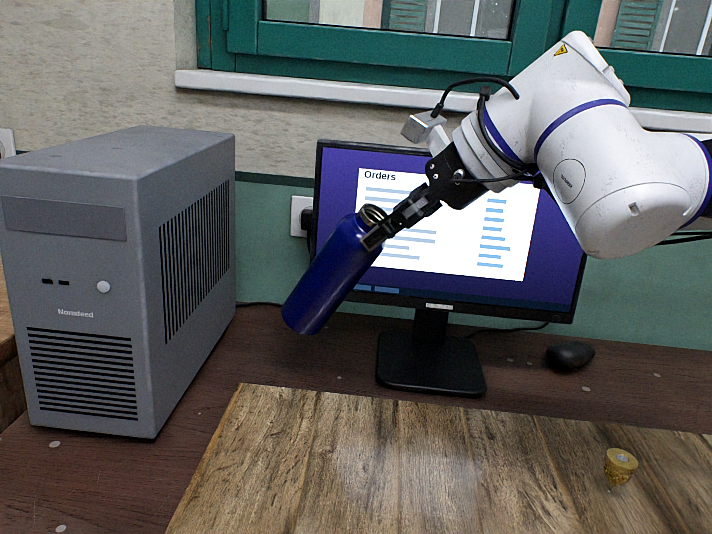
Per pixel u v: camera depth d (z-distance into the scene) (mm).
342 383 867
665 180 457
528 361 980
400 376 878
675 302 1080
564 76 531
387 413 798
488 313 869
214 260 869
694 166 491
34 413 691
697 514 659
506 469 706
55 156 628
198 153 747
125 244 595
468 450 735
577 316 1107
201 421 751
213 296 883
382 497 644
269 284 1134
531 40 1003
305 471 674
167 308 691
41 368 664
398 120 993
